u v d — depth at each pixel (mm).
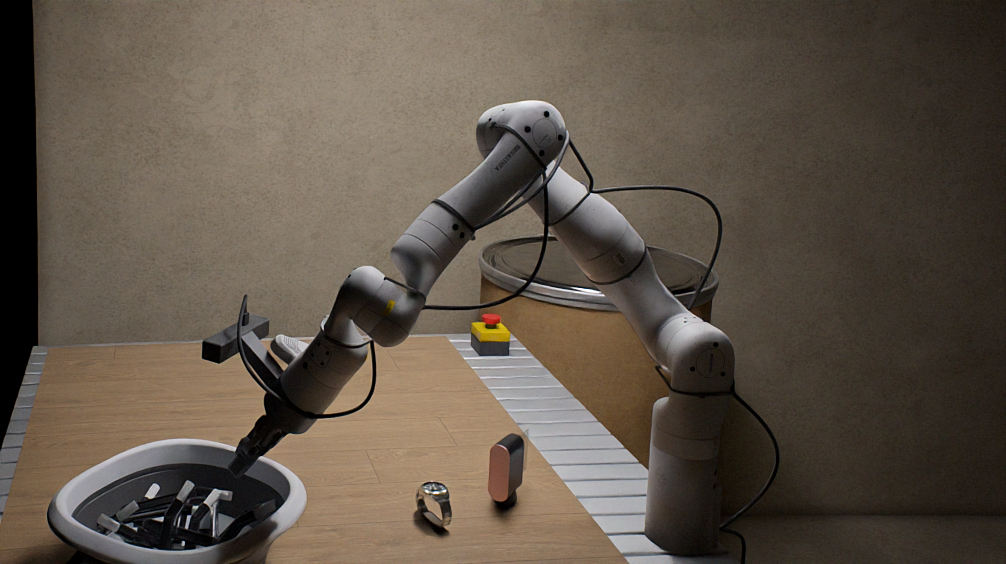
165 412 1985
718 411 1552
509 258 2728
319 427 1941
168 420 1951
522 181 1400
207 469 1607
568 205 1486
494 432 1953
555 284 2512
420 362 2285
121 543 1332
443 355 2333
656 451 1588
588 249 1481
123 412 1980
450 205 1369
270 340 2384
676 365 1532
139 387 2098
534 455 1869
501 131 1417
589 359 2477
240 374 2179
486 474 1789
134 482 1577
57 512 1405
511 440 1680
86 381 2121
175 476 1605
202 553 1316
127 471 1570
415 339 2427
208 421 1951
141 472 1586
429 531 1602
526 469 1815
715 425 1556
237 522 1413
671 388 1541
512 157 1389
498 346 2342
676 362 1532
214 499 1503
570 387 2501
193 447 1610
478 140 1468
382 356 2311
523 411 2063
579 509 1691
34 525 1588
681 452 1559
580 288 2487
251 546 1349
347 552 1537
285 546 1546
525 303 2535
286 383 1391
